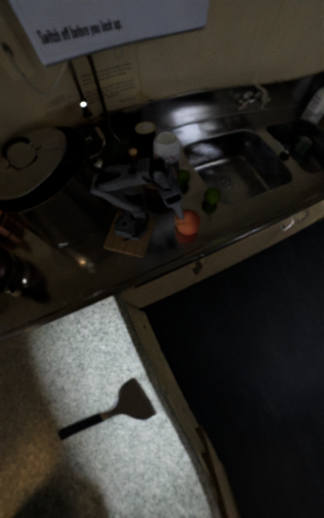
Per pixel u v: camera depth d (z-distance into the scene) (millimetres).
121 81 542
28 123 523
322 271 1495
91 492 399
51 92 458
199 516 384
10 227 658
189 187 708
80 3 264
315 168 965
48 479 409
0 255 518
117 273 612
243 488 1009
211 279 1503
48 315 567
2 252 534
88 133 671
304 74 755
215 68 607
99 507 392
